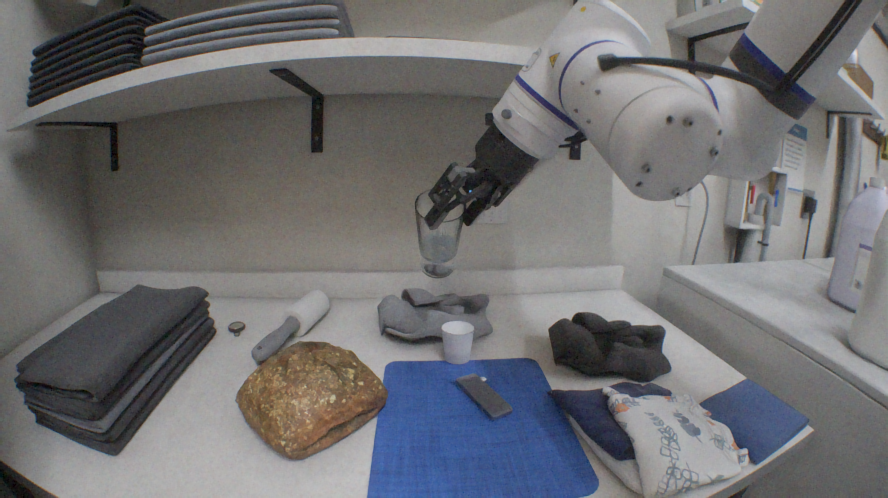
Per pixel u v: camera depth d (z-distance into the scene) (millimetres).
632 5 692
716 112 209
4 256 317
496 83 555
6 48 215
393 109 691
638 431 312
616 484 301
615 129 240
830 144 926
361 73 485
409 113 698
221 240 699
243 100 617
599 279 850
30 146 371
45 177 437
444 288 791
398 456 346
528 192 783
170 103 510
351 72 475
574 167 784
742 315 523
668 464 274
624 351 482
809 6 145
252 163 670
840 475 246
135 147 599
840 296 486
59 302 493
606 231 840
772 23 186
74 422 221
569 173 786
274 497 267
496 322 682
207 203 672
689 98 202
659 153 227
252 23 392
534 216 800
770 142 256
